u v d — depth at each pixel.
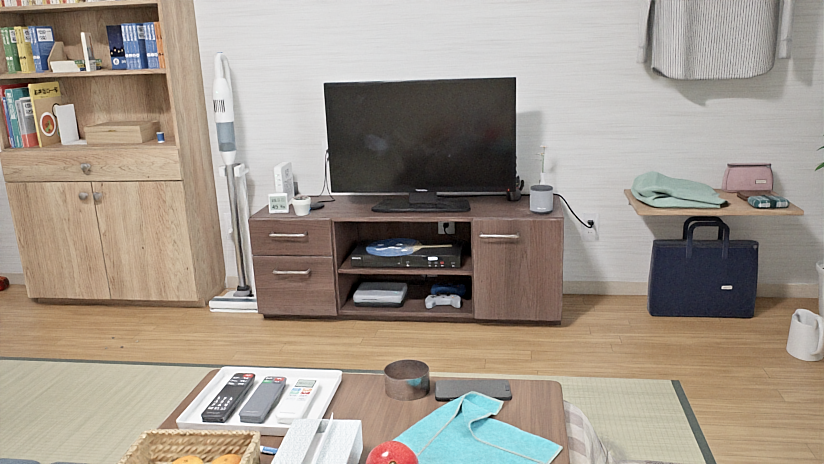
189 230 2.860
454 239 2.994
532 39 2.727
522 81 2.778
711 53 2.538
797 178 2.726
